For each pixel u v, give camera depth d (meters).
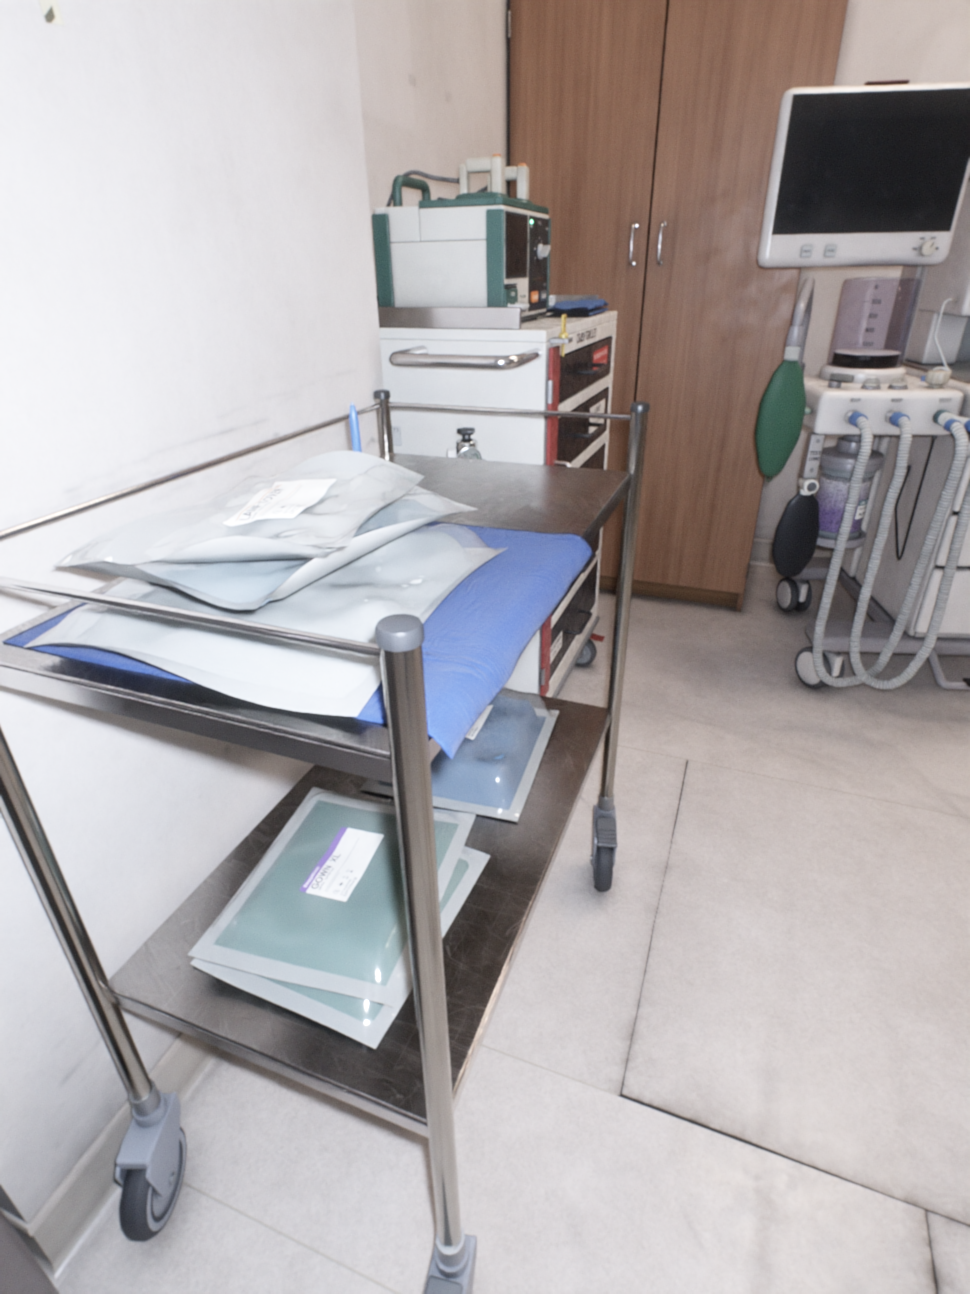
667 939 1.297
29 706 0.724
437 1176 0.662
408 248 1.291
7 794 0.635
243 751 1.068
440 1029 0.556
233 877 0.922
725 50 1.825
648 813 1.596
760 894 1.387
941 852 1.479
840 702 1.988
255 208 0.910
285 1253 0.891
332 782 1.090
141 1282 0.867
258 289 0.939
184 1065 1.052
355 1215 0.925
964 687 1.834
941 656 2.211
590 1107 1.040
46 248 0.665
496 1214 0.924
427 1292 0.731
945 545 1.770
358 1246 0.896
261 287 0.944
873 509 2.153
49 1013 0.810
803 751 1.791
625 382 2.283
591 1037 1.134
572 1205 0.932
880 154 1.561
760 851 1.488
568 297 1.772
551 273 2.216
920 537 1.875
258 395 0.972
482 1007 0.755
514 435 1.357
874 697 2.008
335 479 0.634
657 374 2.237
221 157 0.844
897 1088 1.058
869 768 1.727
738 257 2.018
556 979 1.228
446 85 1.714
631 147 1.992
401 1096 0.675
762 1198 0.936
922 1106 1.035
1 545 0.670
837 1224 0.910
